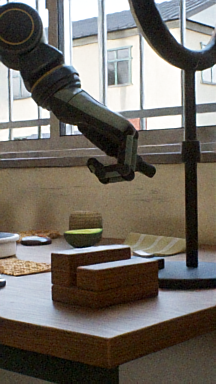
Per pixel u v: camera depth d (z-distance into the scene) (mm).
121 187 1585
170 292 852
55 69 800
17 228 1825
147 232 1538
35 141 1934
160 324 682
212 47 974
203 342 1448
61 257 790
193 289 871
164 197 1505
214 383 1433
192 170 936
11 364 768
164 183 1504
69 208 1696
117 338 629
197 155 934
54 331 665
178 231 1483
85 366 679
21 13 801
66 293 786
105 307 763
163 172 1505
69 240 1361
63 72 798
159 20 860
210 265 968
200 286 876
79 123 810
